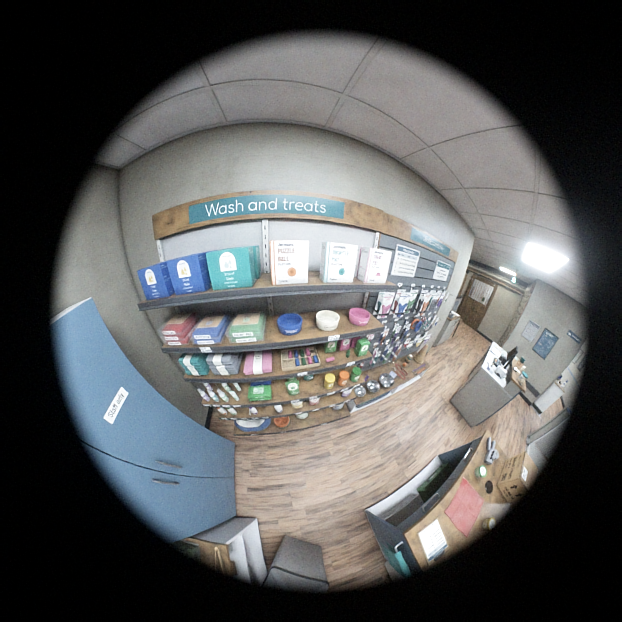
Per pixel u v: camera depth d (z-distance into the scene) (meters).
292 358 0.883
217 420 1.134
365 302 1.022
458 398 1.255
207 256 0.386
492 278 2.472
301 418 1.251
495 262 1.737
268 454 0.959
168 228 0.372
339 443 1.151
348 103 0.193
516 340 1.110
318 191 0.604
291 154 0.450
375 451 1.026
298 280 0.555
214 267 0.415
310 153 0.468
